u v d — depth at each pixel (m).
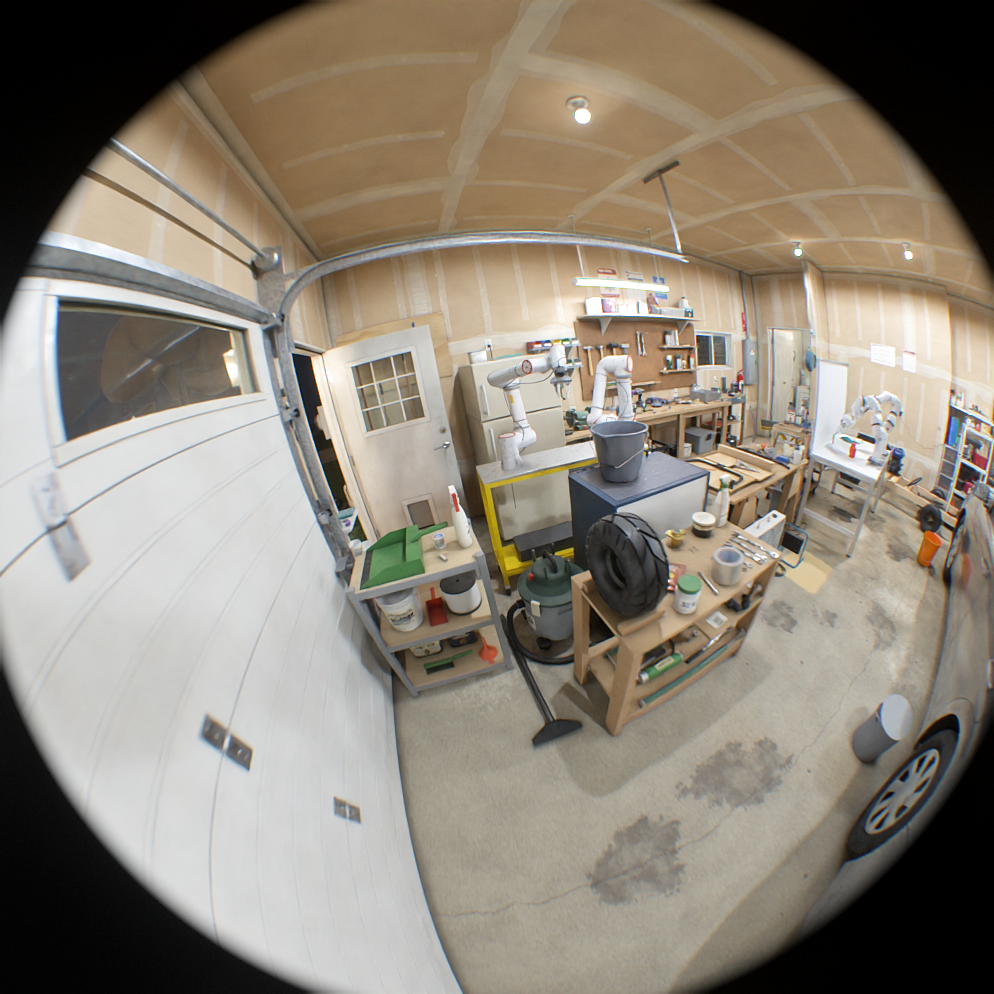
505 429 2.419
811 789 0.432
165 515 0.388
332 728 0.767
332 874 0.269
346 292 2.204
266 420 0.975
